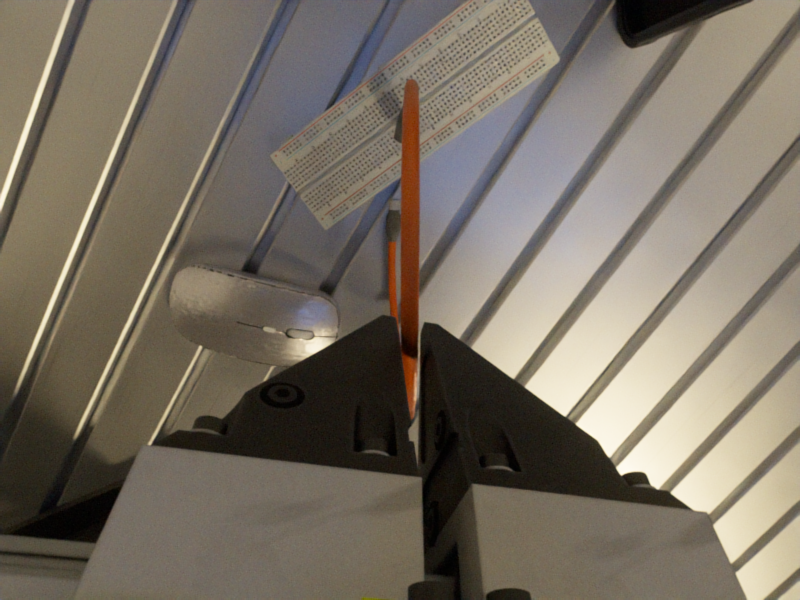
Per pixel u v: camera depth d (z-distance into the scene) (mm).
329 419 87
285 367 348
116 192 298
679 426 348
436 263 320
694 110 281
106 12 267
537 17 267
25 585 63
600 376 349
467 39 264
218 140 293
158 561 60
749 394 349
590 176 295
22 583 63
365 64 286
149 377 338
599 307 320
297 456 76
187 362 334
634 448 354
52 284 317
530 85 278
